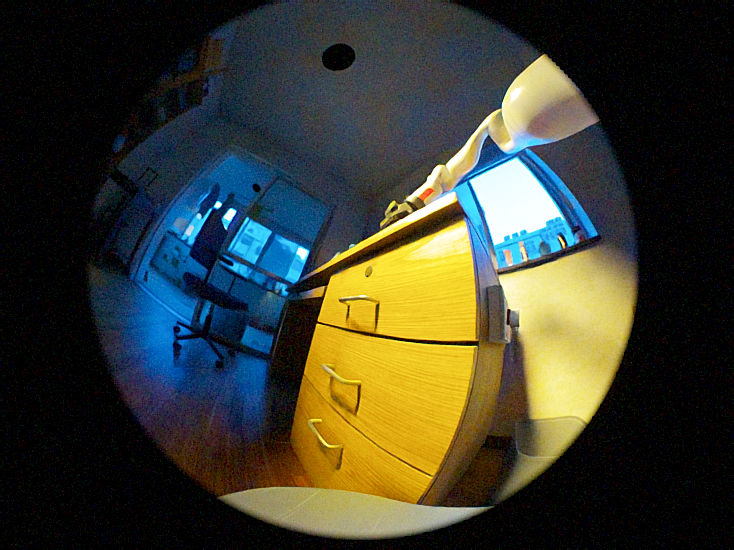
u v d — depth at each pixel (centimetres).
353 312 31.7
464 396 9.1
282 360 92.6
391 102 107.7
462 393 9.5
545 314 32.1
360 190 237.6
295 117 133.3
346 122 139.5
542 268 39.9
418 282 21.8
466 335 12.8
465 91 67.3
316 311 121.3
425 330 17.2
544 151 37.2
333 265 50.4
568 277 25.7
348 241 206.7
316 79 85.9
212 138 101.9
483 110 76.8
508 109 6.7
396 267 27.3
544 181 48.7
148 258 54.6
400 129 136.4
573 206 26.2
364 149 171.6
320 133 156.3
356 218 226.6
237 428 20.0
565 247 29.1
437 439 7.5
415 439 9.0
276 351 92.4
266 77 70.1
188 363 34.0
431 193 44.6
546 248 38.7
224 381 43.9
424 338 16.7
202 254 71.6
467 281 15.5
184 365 30.0
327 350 32.8
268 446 19.3
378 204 229.7
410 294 22.0
